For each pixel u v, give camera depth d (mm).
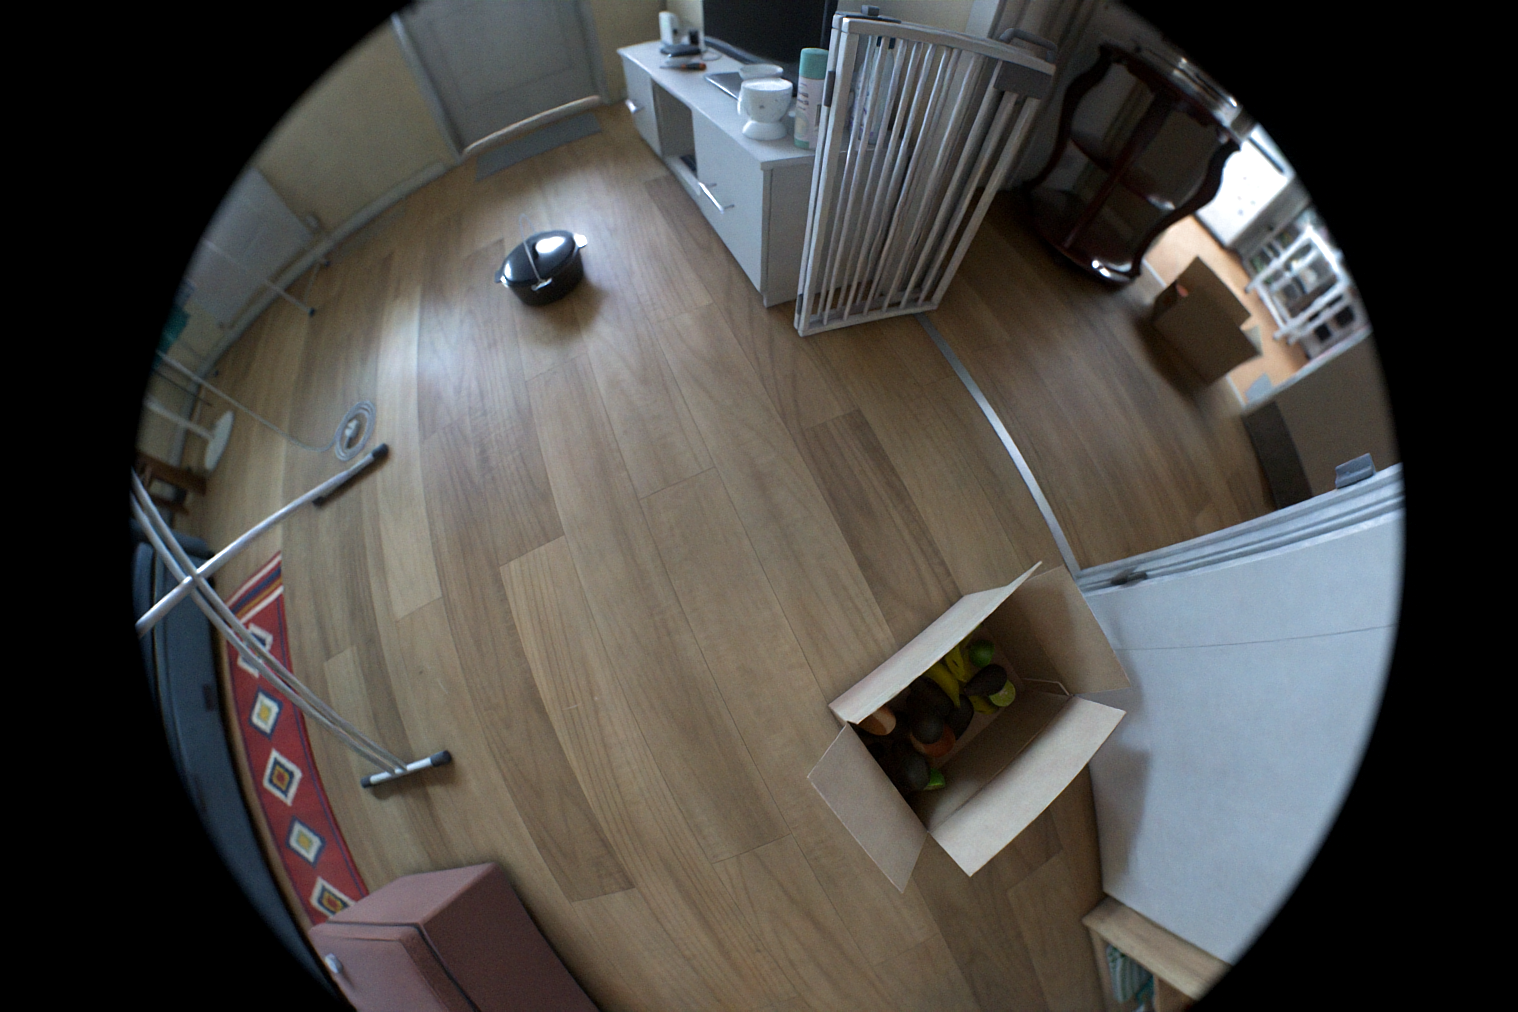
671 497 922
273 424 957
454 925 436
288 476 904
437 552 869
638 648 839
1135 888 554
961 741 802
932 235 748
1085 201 1393
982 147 575
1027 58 320
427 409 969
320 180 880
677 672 830
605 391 987
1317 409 705
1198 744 451
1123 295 1214
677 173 1214
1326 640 222
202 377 1032
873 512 929
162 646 429
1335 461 667
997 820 528
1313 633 245
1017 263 1190
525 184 1260
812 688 831
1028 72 346
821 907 701
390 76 687
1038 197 1230
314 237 1107
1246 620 365
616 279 1089
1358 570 175
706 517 914
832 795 537
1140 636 601
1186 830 445
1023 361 1065
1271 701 309
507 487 917
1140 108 788
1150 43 342
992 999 598
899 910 697
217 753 525
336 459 924
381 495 900
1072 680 653
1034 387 1043
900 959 656
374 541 867
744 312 1060
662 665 833
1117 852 642
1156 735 560
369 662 785
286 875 532
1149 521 955
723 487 932
